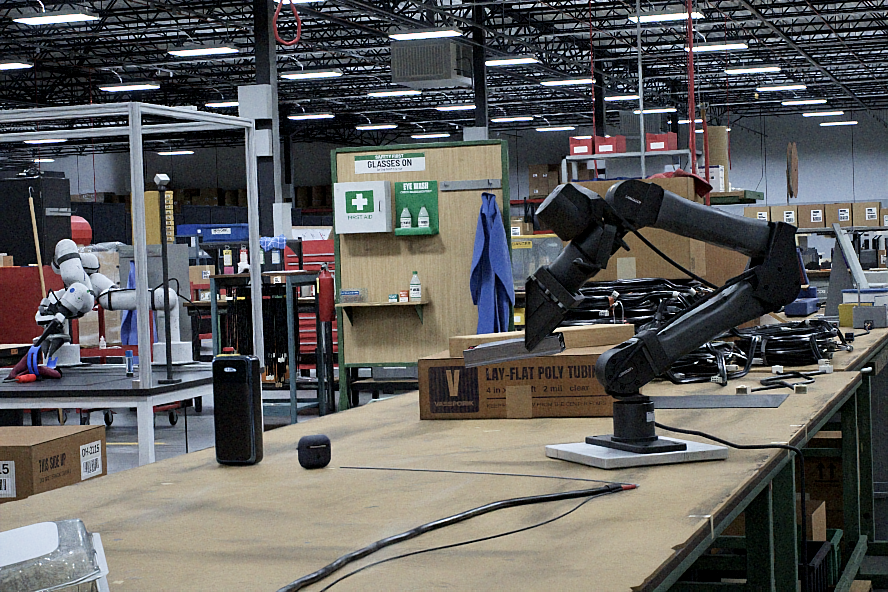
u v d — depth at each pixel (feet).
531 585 5.534
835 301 22.162
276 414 39.978
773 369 13.771
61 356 22.458
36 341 21.854
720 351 13.844
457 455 9.087
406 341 39.583
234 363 8.948
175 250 47.035
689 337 8.634
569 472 8.246
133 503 7.733
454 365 10.977
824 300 40.735
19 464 16.915
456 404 10.983
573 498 7.397
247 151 21.997
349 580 5.730
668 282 14.138
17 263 47.770
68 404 19.397
